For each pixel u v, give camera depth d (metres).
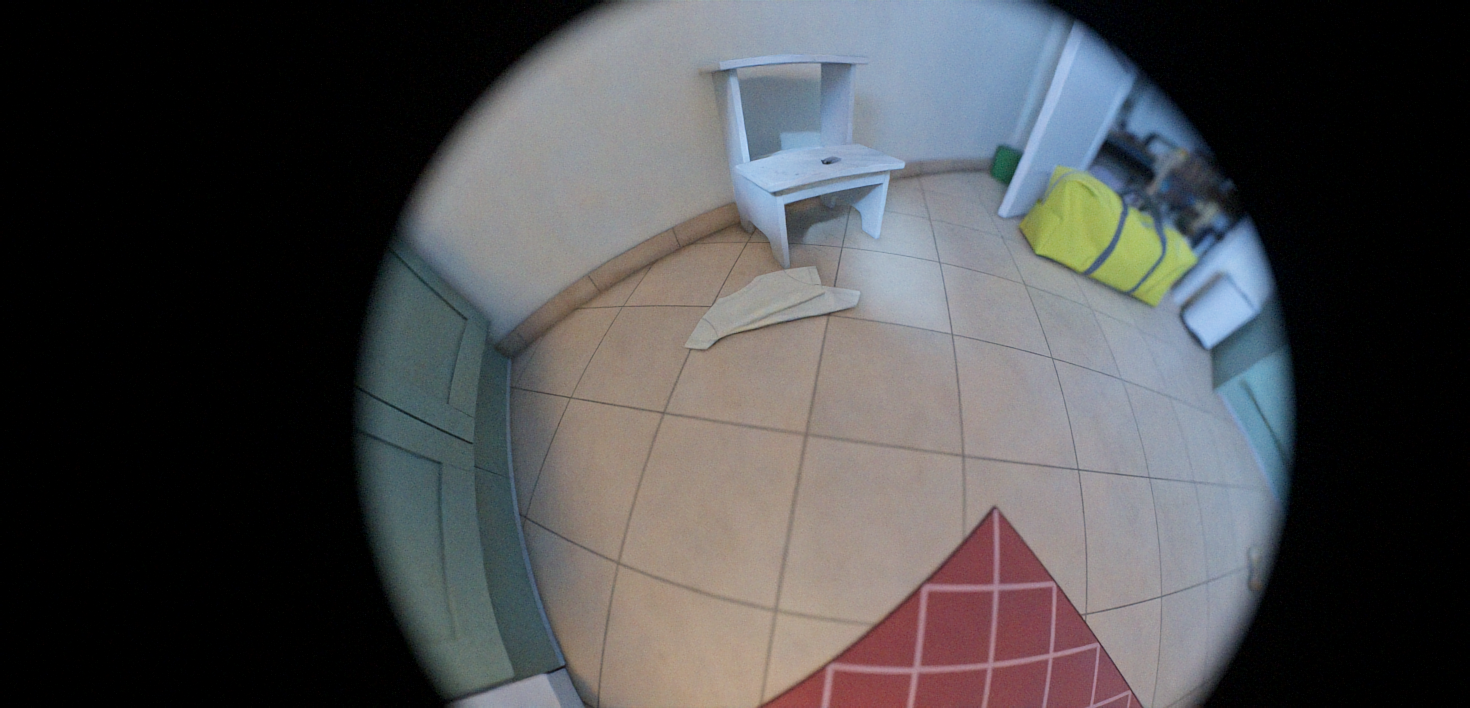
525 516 0.415
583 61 0.213
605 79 0.275
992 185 1.109
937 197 0.954
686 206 0.679
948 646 0.350
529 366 0.581
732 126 0.464
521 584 0.328
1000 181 1.164
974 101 0.791
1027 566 0.396
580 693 0.284
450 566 0.181
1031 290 0.708
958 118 0.857
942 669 0.334
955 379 0.558
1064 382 0.565
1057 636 0.337
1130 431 0.511
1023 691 0.302
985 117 0.898
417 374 0.220
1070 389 0.557
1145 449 0.489
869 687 0.327
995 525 0.430
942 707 0.305
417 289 0.226
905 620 0.371
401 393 0.177
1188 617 0.294
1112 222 0.559
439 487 0.218
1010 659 0.330
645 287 0.688
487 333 0.492
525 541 0.393
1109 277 0.717
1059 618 0.351
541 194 0.383
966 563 0.405
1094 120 0.567
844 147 0.589
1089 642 0.322
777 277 0.679
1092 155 0.778
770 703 0.314
